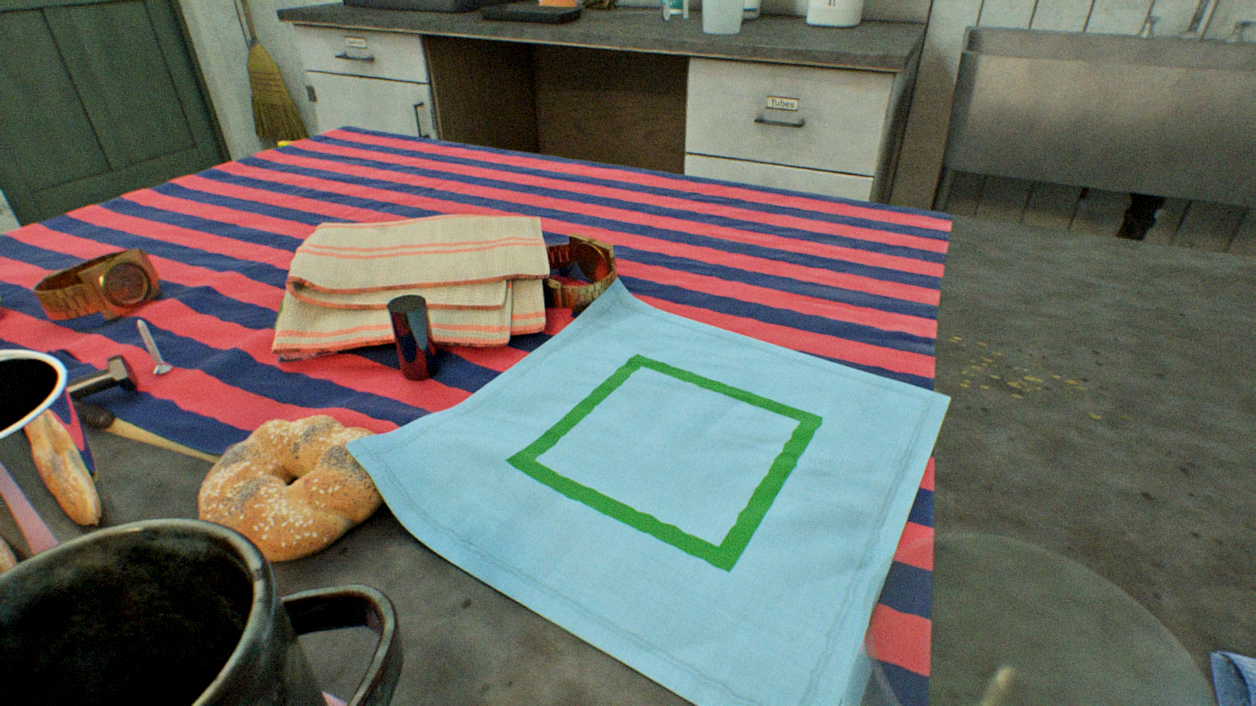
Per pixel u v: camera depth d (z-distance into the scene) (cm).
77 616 19.1
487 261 50.4
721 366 45.0
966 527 33.5
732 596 29.7
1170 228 204.2
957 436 39.4
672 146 252.3
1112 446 38.8
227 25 300.5
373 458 33.5
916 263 59.2
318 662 27.1
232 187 74.1
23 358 27.8
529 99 261.2
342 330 44.9
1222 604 29.9
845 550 32.0
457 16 204.5
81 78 262.5
